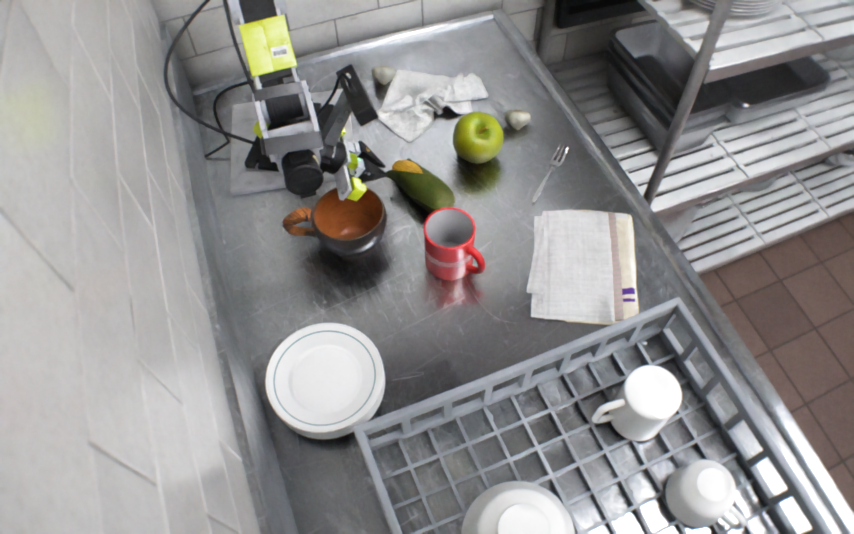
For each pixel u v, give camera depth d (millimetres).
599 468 860
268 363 951
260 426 824
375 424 798
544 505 772
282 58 888
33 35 414
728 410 905
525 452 863
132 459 368
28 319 292
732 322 1966
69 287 365
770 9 1122
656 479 838
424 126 1231
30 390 270
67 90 466
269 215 1113
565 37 1626
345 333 934
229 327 850
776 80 1613
